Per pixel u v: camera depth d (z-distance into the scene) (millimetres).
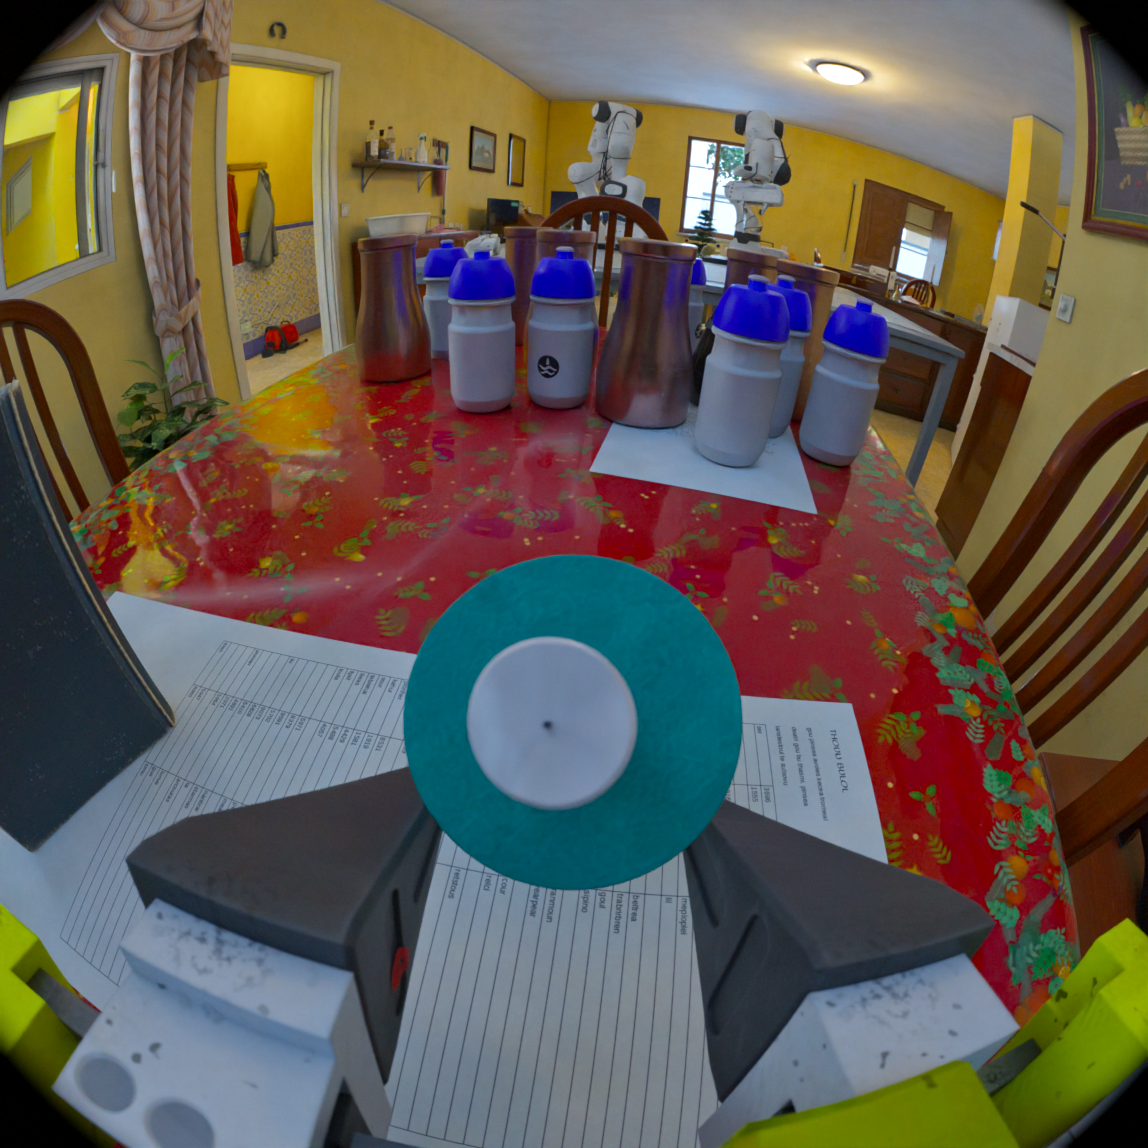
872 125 3491
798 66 2538
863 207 4914
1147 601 639
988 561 423
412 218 2560
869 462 549
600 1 1928
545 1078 125
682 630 75
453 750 71
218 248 1656
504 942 169
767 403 449
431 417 556
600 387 553
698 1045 136
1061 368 991
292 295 3867
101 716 178
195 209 1425
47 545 137
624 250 462
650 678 73
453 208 3664
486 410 560
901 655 304
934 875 185
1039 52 796
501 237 4295
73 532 355
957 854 192
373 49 1886
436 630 76
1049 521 351
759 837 70
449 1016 142
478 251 469
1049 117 1412
